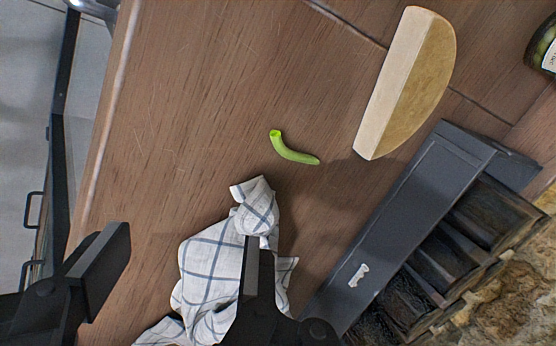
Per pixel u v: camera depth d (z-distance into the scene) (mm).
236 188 290
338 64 267
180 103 223
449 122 384
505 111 461
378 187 421
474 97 399
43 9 850
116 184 238
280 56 238
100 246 122
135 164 235
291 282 469
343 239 464
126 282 306
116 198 245
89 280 111
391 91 287
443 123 387
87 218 244
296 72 253
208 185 281
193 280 290
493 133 486
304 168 328
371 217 456
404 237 415
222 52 215
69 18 706
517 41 369
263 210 285
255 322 99
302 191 349
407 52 268
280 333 103
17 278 1311
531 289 501
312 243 429
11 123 972
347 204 410
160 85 209
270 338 99
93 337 332
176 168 254
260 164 295
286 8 218
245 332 96
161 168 248
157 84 208
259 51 227
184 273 297
